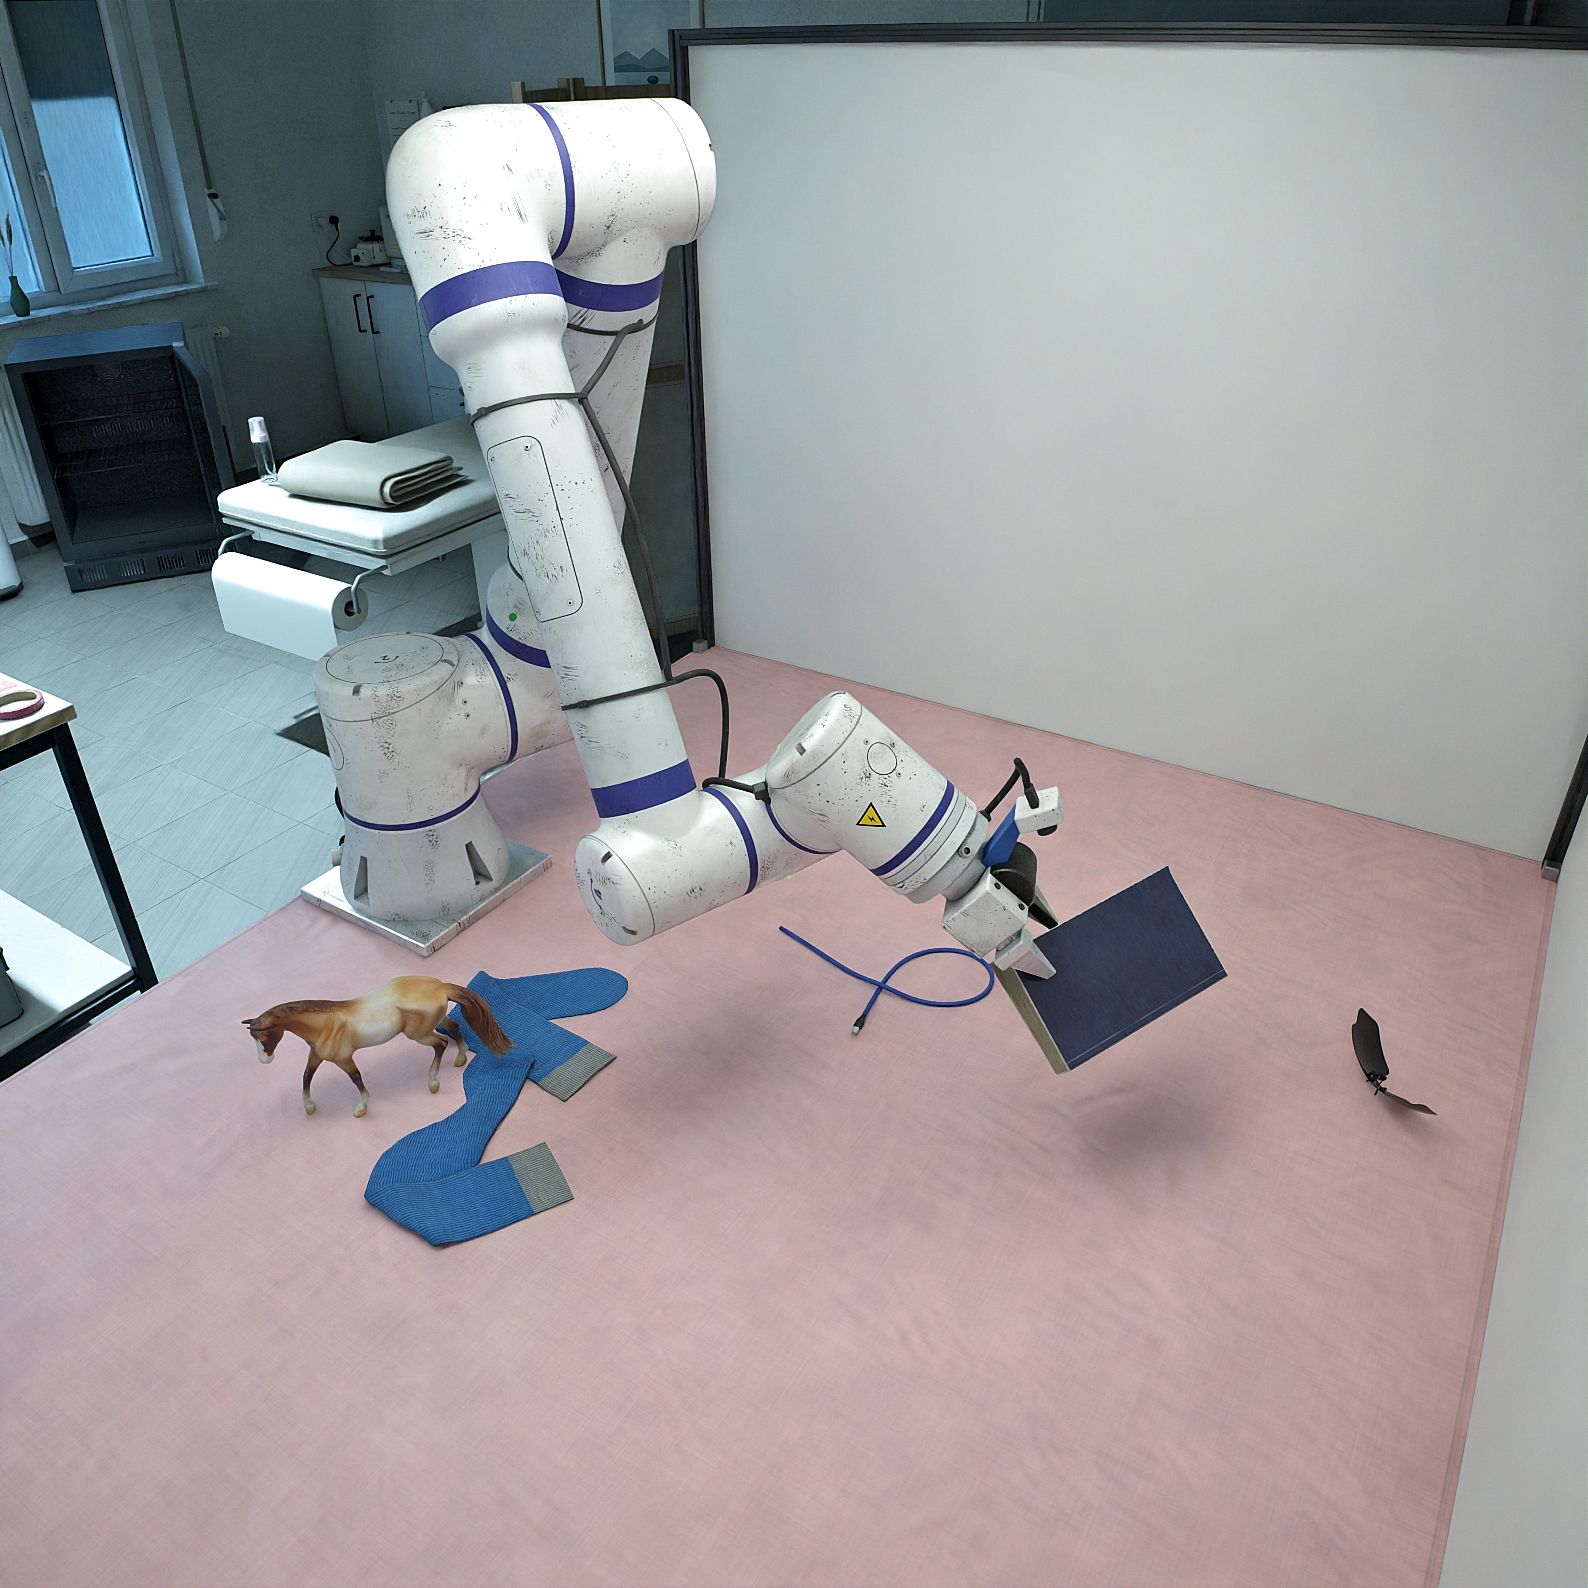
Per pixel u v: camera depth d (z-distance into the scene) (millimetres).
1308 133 1306
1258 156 1342
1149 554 1618
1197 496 1550
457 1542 832
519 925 1433
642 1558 823
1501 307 1283
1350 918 1428
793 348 1761
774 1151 1137
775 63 1584
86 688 3905
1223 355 1457
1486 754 1499
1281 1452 880
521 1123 1168
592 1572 815
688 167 1019
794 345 1758
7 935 2491
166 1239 1051
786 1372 944
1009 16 4119
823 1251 1041
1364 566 1479
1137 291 1477
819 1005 1310
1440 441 1373
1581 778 1437
